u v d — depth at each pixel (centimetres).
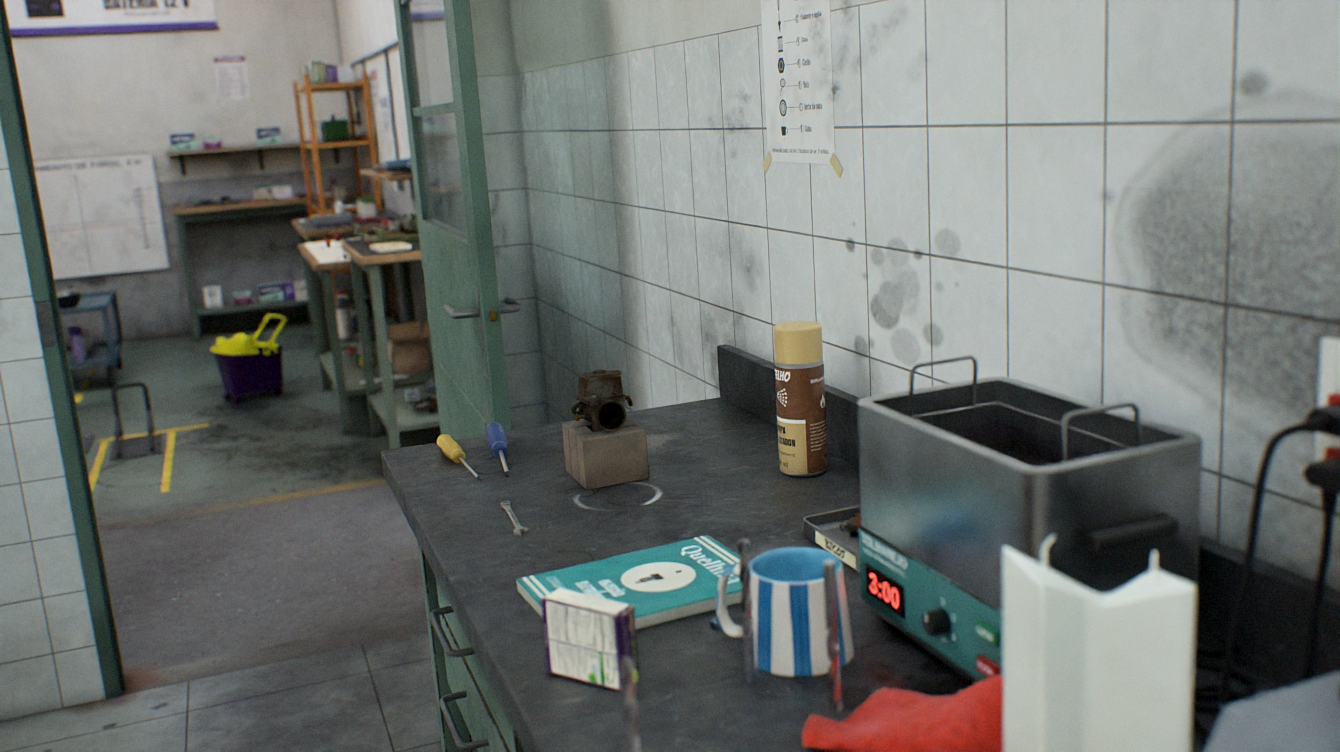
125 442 565.5
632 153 236.8
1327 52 88.0
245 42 841.8
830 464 163.3
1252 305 97.6
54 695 302.4
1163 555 92.6
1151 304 108.4
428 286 309.0
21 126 280.3
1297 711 68.7
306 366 720.0
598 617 103.0
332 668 315.8
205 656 328.3
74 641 301.9
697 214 208.8
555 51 277.9
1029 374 126.7
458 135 230.9
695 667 107.2
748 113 183.5
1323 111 89.0
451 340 279.9
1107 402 115.8
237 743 280.2
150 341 846.9
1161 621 71.1
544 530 145.1
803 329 154.2
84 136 815.9
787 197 174.9
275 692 304.4
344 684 306.2
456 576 132.4
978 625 94.8
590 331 282.4
